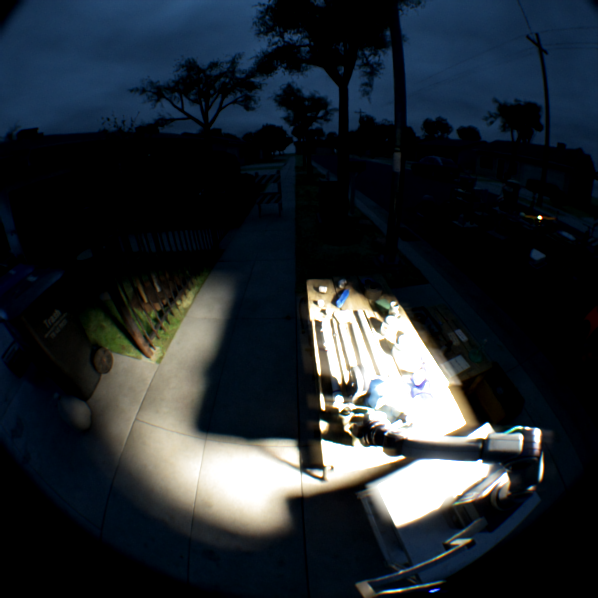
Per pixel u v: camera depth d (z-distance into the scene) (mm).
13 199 1142
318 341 890
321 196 4507
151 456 671
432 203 5155
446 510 207
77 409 613
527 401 765
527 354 1161
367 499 509
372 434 321
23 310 484
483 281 2338
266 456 854
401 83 2019
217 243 3529
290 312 2130
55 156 2373
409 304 2126
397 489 361
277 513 507
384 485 388
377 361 743
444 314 1333
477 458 142
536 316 1518
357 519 452
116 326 1685
